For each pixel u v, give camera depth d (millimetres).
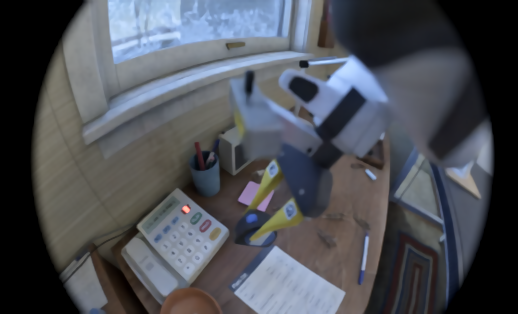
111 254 319
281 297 294
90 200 247
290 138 171
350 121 154
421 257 958
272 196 492
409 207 1128
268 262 352
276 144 125
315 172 197
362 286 302
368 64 72
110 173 281
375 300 789
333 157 195
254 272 332
